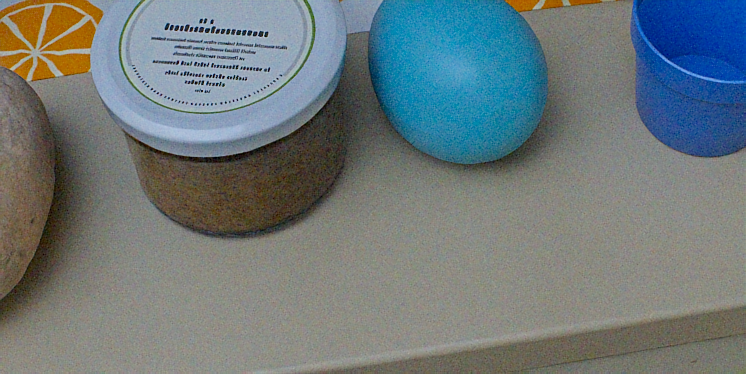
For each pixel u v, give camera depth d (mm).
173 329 417
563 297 417
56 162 460
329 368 407
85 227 442
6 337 418
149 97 390
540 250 428
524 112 412
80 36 495
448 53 406
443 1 417
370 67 436
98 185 453
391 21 425
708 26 461
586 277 421
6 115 405
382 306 418
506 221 435
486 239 431
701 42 467
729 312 415
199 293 424
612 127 457
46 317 422
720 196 437
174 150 387
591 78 470
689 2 452
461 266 426
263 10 409
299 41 401
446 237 433
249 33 404
